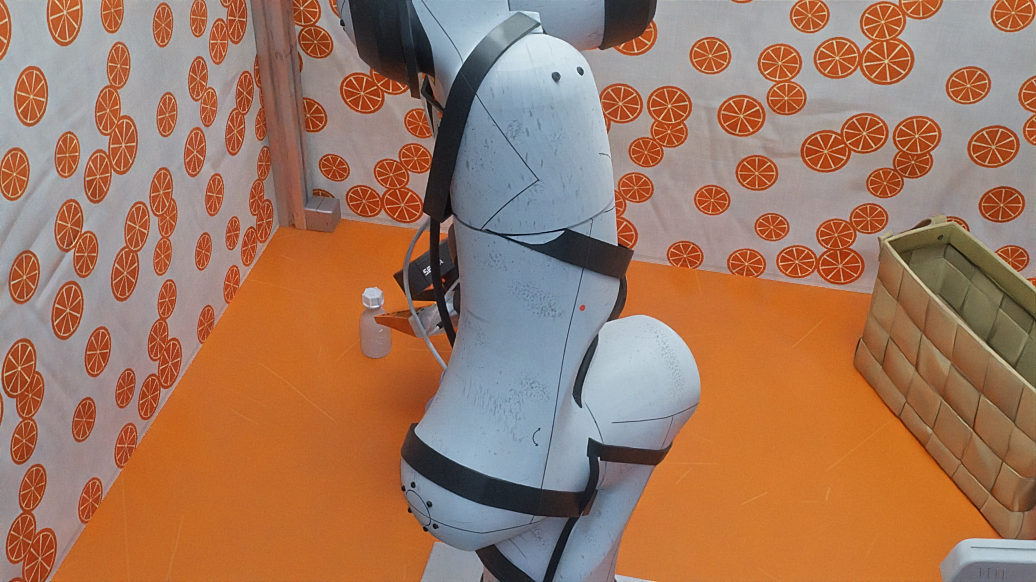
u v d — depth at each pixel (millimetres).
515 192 768
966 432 1318
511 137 754
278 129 1630
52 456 1208
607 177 799
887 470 1380
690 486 1356
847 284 1629
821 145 1512
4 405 1112
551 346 822
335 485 1348
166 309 1411
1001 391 1246
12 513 1152
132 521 1303
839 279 1627
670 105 1523
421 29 783
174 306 1431
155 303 1381
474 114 759
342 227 1728
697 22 1448
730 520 1318
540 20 799
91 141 1193
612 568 993
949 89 1432
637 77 1509
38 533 1204
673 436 949
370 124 1636
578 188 777
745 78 1479
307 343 1532
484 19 786
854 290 1632
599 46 849
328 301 1598
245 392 1461
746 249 1629
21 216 1094
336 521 1308
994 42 1386
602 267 813
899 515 1328
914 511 1333
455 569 1238
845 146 1506
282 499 1330
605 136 795
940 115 1454
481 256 804
